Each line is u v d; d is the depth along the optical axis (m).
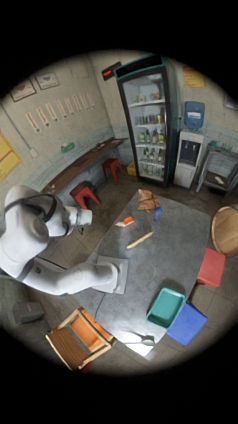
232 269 0.592
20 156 0.744
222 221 0.728
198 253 0.382
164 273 0.390
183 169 1.216
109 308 0.351
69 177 1.191
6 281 0.820
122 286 0.395
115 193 1.858
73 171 1.277
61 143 1.108
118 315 0.322
